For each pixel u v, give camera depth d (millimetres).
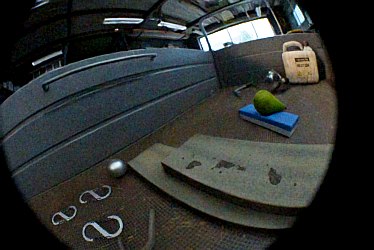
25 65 1231
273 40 409
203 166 130
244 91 554
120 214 113
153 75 434
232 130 256
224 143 158
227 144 152
